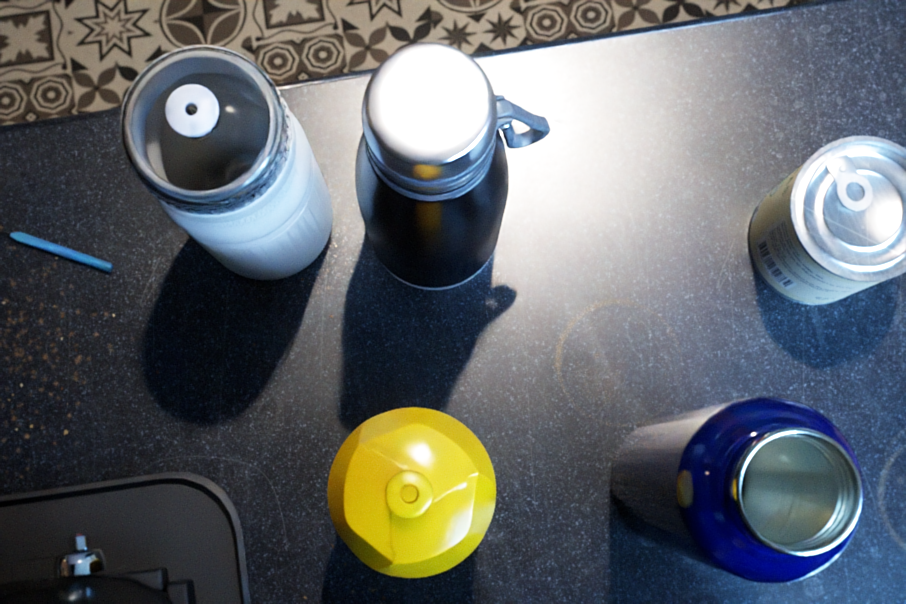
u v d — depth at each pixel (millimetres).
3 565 655
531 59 698
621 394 673
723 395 673
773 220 631
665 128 693
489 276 682
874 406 672
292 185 545
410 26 1645
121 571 655
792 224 599
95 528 658
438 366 675
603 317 679
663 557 661
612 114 694
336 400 672
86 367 674
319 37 1642
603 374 674
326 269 682
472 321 678
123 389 673
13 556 656
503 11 1648
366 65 1637
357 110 694
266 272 640
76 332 677
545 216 686
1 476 666
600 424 671
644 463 560
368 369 674
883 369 675
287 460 668
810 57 699
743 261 683
